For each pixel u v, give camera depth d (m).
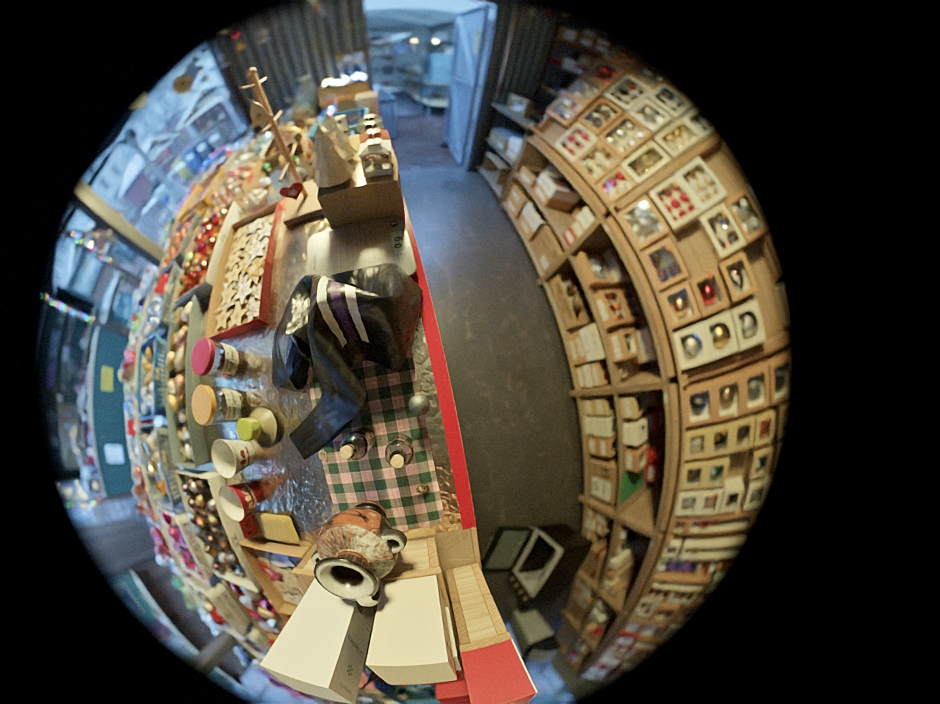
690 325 0.379
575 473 1.164
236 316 0.367
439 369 0.359
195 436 0.296
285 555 0.269
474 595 0.199
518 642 0.543
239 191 0.421
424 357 0.363
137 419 0.305
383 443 0.334
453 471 0.326
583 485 1.116
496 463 1.203
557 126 0.621
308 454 0.328
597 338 0.963
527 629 0.599
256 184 0.488
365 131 0.288
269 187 0.475
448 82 1.413
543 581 0.682
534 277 1.451
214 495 0.260
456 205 1.589
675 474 0.373
